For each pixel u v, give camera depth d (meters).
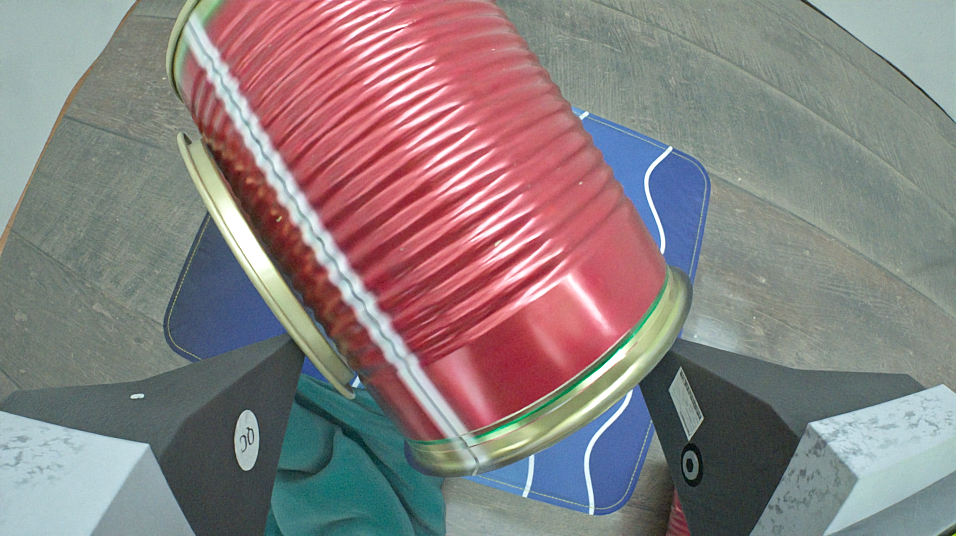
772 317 0.318
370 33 0.073
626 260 0.088
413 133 0.076
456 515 0.277
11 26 0.216
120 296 0.289
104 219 0.300
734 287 0.320
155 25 0.342
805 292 0.324
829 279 0.329
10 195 0.284
